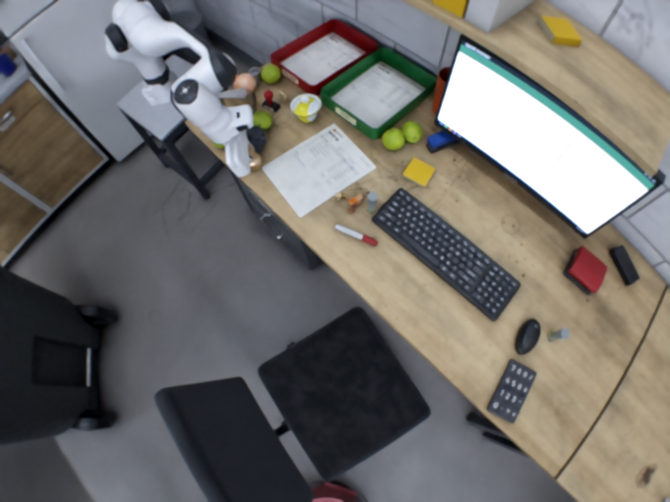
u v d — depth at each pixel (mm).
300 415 1069
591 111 528
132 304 1677
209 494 543
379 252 955
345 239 971
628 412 765
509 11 591
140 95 1436
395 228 956
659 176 538
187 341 1609
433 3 634
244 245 1771
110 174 1966
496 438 1275
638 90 554
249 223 1812
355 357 1130
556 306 884
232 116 832
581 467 727
